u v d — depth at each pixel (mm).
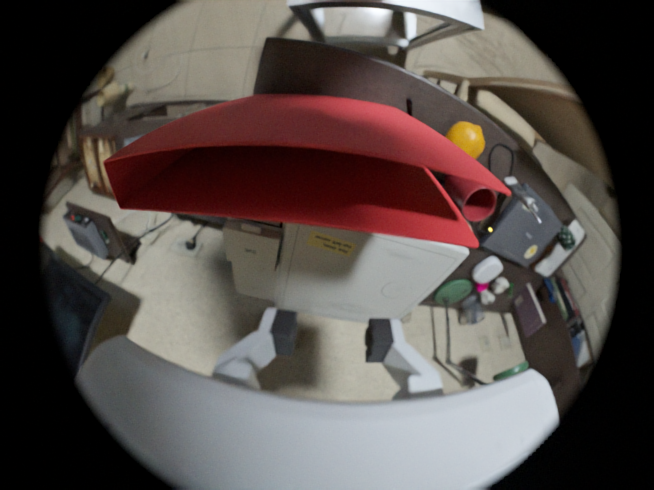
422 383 61
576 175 808
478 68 608
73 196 558
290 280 414
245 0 412
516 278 634
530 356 640
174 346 433
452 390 539
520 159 320
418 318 740
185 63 640
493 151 327
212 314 545
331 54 243
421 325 720
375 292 429
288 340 83
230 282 640
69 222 296
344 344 602
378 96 294
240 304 599
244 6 444
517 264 574
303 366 522
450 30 250
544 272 600
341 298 451
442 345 673
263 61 249
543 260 514
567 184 905
